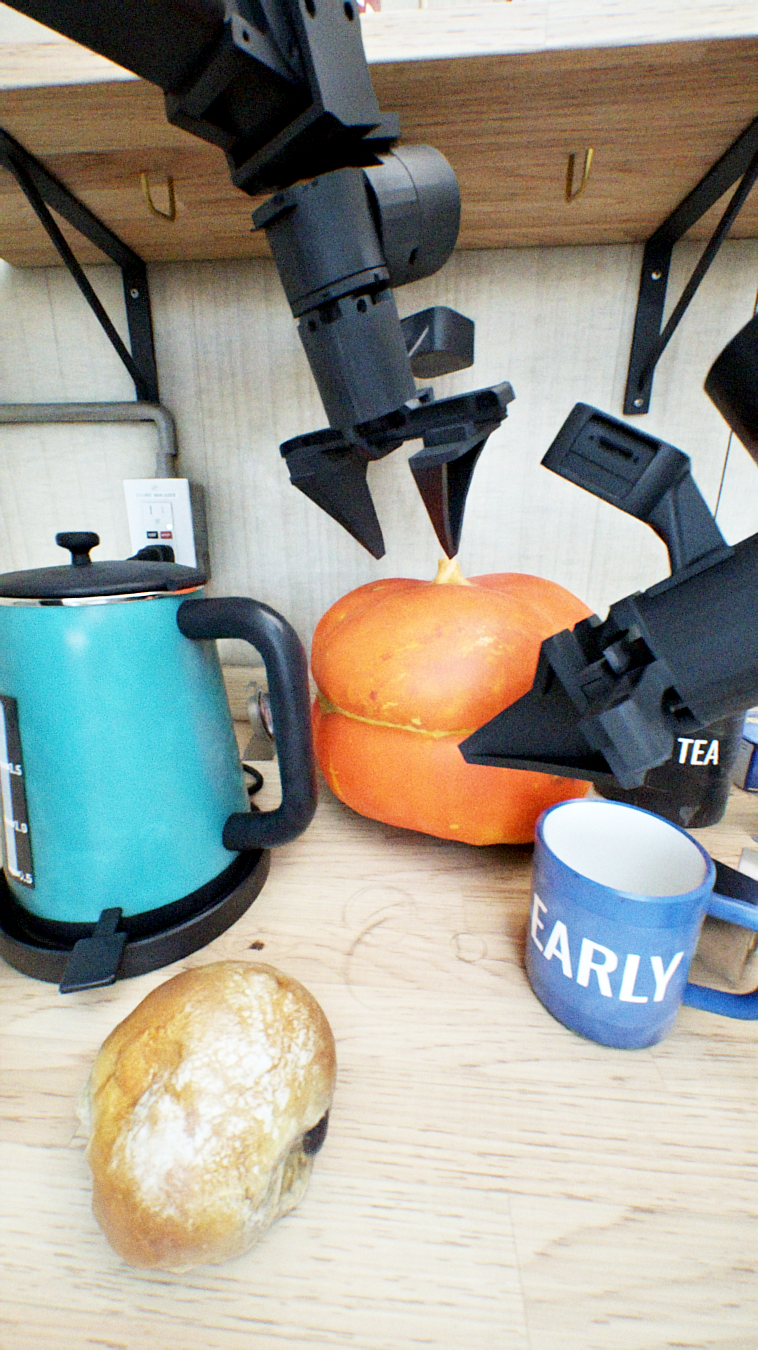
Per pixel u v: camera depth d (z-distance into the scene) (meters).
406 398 0.288
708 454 0.523
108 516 0.593
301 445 0.357
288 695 0.276
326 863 0.377
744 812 0.441
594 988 0.238
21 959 0.281
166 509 0.532
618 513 0.547
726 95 0.307
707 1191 0.195
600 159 0.363
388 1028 0.257
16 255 0.498
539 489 0.546
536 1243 0.181
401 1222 0.186
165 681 0.278
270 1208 0.178
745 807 0.449
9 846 0.284
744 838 0.406
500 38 0.277
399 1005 0.268
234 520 0.582
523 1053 0.245
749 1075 0.235
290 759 0.287
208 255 0.498
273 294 0.514
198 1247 0.164
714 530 0.185
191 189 0.396
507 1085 0.231
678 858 0.265
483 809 0.327
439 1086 0.231
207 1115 0.173
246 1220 0.170
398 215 0.259
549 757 0.215
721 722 0.391
